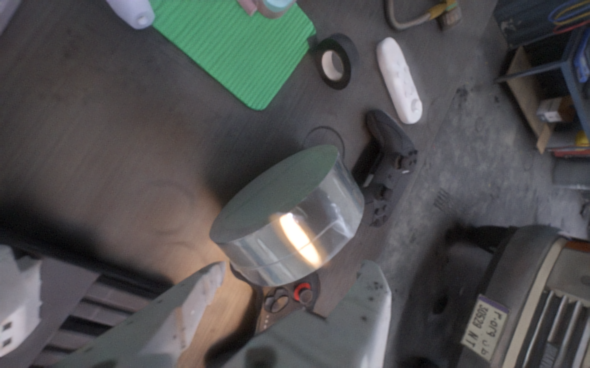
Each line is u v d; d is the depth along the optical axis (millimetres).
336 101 284
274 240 130
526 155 2490
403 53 324
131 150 197
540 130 2348
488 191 2215
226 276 247
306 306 254
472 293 2313
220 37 214
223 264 105
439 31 352
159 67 199
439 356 2170
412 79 338
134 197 202
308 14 254
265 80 238
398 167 288
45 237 179
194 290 79
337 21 271
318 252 138
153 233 212
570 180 2744
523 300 1255
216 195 233
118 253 201
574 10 1640
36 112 168
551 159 2808
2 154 163
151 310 68
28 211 173
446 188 1901
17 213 170
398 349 1867
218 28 213
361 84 298
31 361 156
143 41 192
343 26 276
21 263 141
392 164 277
